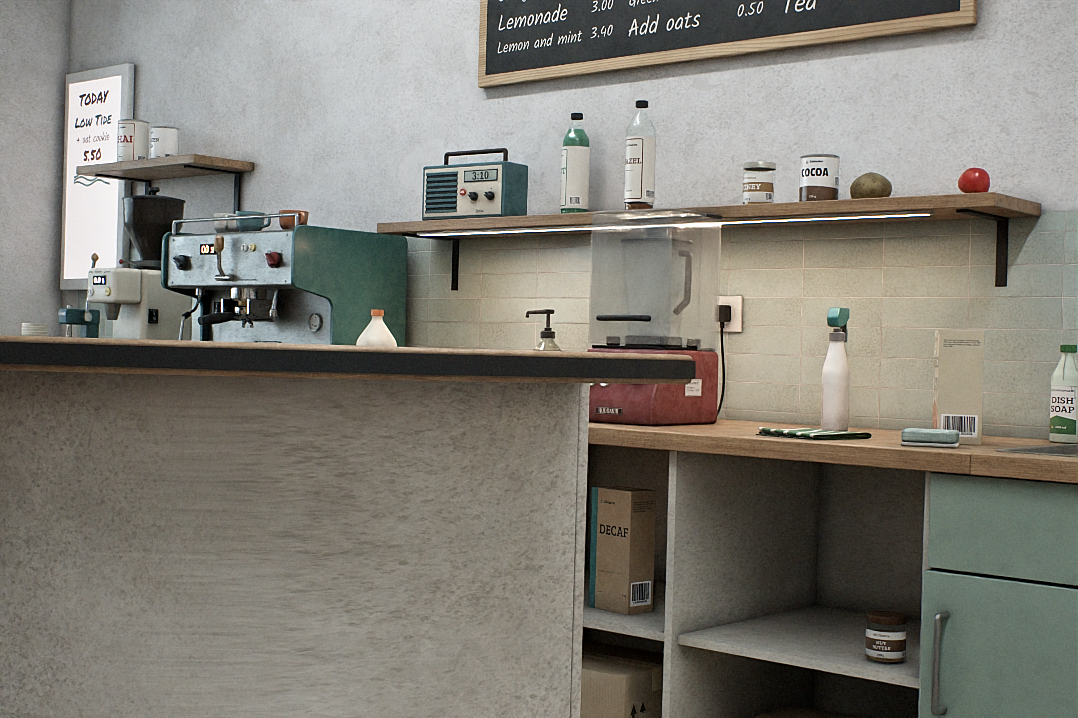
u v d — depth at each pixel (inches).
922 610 98.78
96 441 59.40
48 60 208.92
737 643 110.92
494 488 64.12
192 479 59.44
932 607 98.28
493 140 157.04
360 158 170.64
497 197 147.29
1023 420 118.39
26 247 207.02
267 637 59.96
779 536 124.69
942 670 97.75
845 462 101.80
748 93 136.24
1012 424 118.98
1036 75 118.47
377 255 159.53
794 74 133.08
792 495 126.14
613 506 122.95
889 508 125.24
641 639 142.05
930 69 124.47
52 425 59.62
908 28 124.73
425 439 62.23
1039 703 93.45
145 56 198.90
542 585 66.05
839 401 119.64
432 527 62.46
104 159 202.39
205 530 59.51
